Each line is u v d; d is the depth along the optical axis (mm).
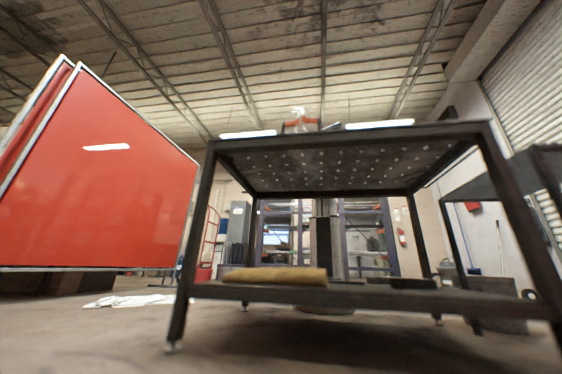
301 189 1512
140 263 2098
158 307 1326
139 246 2092
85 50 3372
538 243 598
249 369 566
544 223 2180
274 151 1030
